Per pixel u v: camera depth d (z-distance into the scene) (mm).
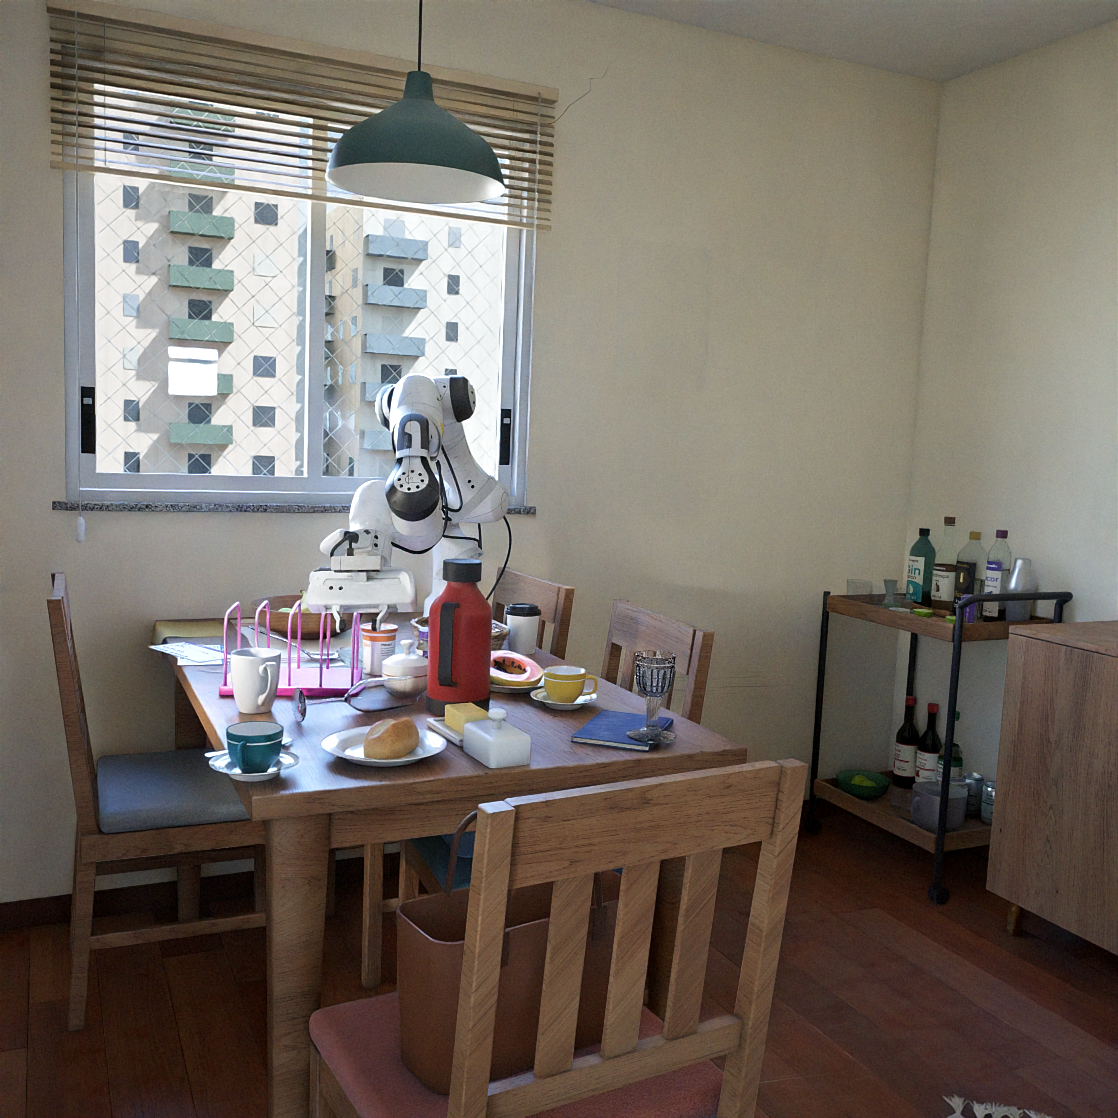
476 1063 1104
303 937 1567
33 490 2592
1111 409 3023
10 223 2505
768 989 1300
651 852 1169
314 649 2444
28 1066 2126
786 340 3443
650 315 3229
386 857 3078
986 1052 2320
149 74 2619
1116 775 2544
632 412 3243
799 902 3039
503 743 1638
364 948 2471
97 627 2689
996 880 2870
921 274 3638
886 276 3578
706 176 3251
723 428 3384
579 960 1162
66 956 2563
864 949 2772
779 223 3379
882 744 3818
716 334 3332
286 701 1981
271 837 1558
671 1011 1250
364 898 2466
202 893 2871
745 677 3534
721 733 3521
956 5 2948
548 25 2988
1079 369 3115
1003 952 2788
